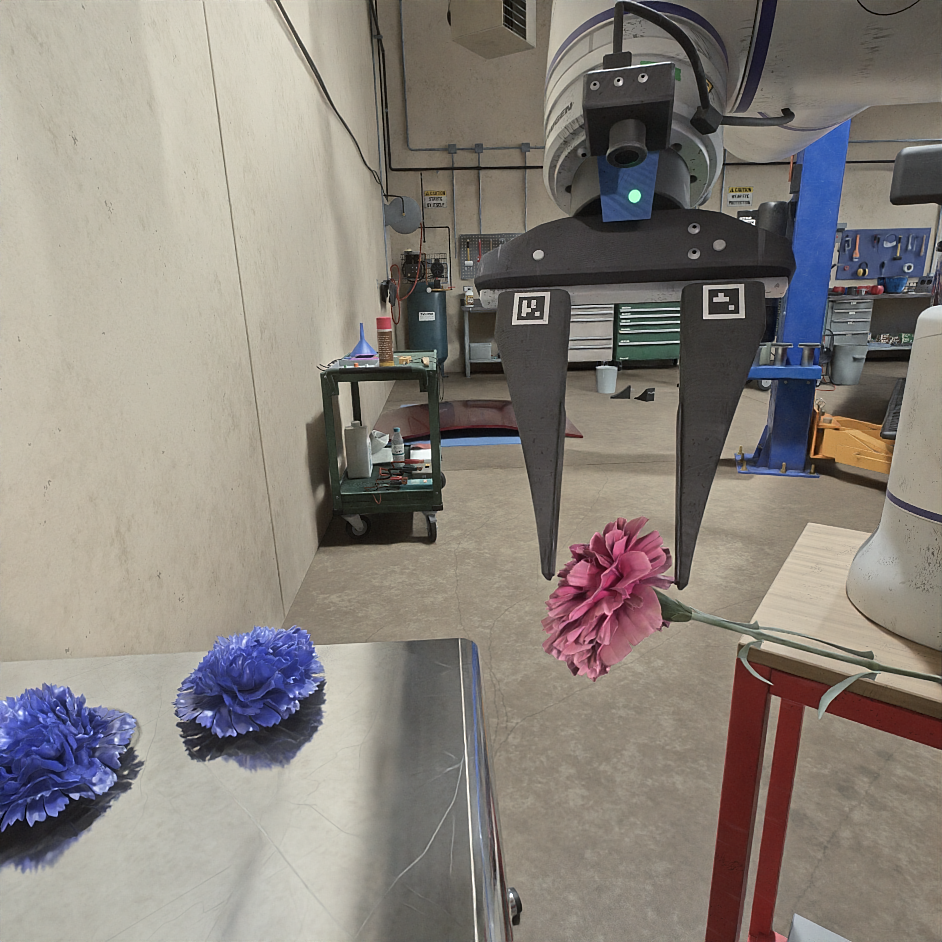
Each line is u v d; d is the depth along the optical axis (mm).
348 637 2159
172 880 282
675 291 305
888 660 526
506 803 1449
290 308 2578
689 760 1562
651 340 8217
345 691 412
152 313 1340
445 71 7690
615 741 1634
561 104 321
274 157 2422
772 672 548
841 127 3256
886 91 342
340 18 4413
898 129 8165
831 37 319
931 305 4743
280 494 2303
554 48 340
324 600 2421
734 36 322
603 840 1345
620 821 1391
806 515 3142
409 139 7887
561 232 316
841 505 3265
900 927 1149
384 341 2687
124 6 1274
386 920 262
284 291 2490
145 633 1251
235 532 1802
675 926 1162
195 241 1595
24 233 935
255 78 2205
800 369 3521
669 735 1650
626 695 1815
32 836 308
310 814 316
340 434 3675
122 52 1257
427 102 7778
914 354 553
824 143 3299
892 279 8069
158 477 1336
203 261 1644
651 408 5886
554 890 1238
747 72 338
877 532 612
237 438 1854
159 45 1431
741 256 290
